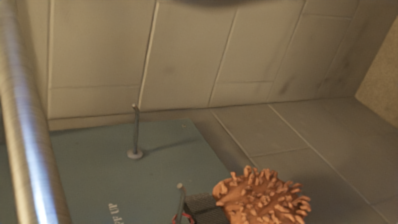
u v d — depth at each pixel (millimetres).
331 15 1014
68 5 677
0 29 414
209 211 598
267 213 623
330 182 853
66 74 755
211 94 979
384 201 843
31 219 222
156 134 814
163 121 862
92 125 817
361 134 1085
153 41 803
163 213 634
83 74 772
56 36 700
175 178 713
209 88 961
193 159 773
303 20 975
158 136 810
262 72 1018
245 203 631
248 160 848
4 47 382
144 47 802
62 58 731
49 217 223
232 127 947
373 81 1239
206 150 810
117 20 738
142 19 761
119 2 718
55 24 686
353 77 1238
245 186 667
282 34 969
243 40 920
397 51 1159
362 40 1142
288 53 1022
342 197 817
